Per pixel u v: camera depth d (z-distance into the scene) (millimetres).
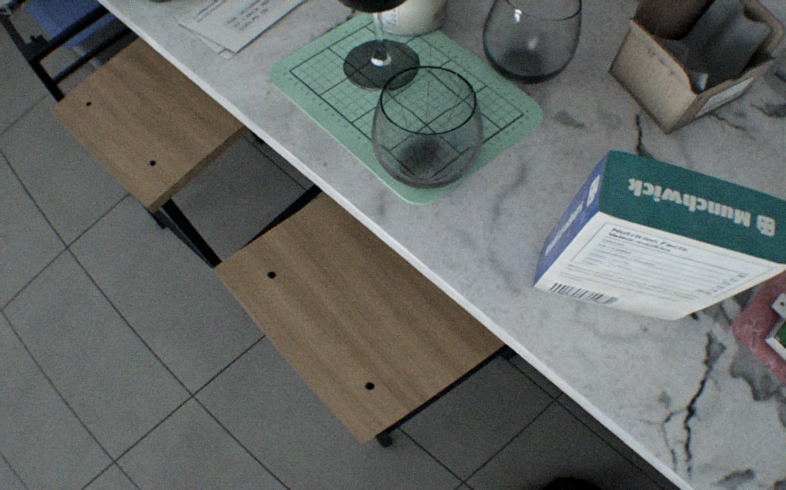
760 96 574
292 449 1324
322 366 748
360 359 750
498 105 567
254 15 616
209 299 1456
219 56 604
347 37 603
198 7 628
